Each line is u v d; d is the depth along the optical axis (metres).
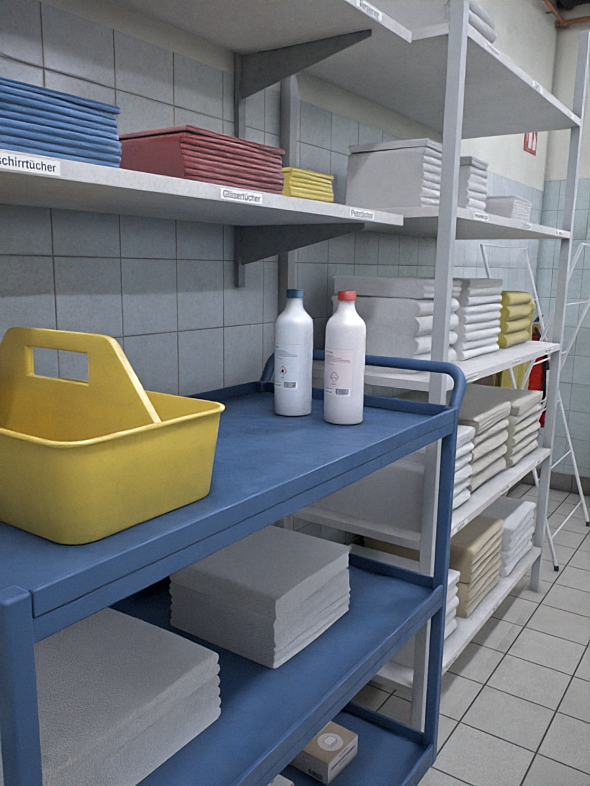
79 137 0.755
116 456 0.714
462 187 1.866
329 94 1.784
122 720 0.843
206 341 1.501
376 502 1.686
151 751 0.890
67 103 0.741
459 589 1.969
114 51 1.206
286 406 1.329
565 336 3.575
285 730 0.980
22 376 0.886
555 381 2.373
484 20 1.586
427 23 1.438
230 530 0.769
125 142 0.952
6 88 0.679
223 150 0.957
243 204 1.001
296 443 1.134
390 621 1.287
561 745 1.711
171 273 1.387
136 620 1.079
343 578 1.294
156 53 1.285
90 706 0.867
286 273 1.675
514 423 2.151
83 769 0.792
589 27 3.306
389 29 1.289
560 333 2.340
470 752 1.682
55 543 0.713
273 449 1.094
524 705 1.867
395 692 1.916
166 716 0.907
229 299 1.549
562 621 2.318
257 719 1.002
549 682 1.973
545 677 1.997
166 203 1.004
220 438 1.159
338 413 1.263
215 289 1.505
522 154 3.169
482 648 2.145
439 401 1.491
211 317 1.505
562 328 2.341
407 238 2.271
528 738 1.735
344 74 1.661
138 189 0.829
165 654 0.983
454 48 1.360
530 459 2.275
